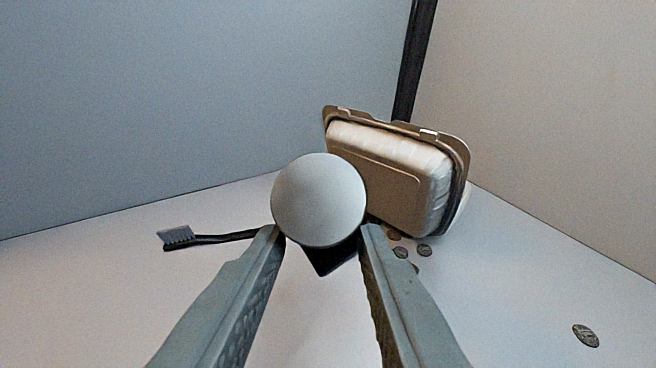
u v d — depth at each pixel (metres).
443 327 0.053
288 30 0.426
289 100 0.496
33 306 0.292
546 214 0.435
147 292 0.310
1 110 0.307
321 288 0.321
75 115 0.344
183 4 0.341
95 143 0.372
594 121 0.350
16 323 0.275
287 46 0.439
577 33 0.342
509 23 0.408
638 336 0.280
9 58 0.289
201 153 0.462
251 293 0.067
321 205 0.091
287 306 0.299
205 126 0.440
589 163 0.367
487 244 0.393
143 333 0.270
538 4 0.370
